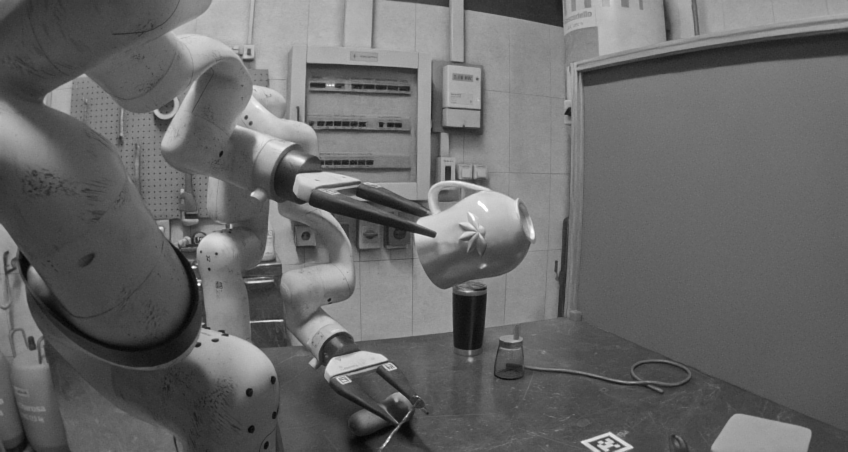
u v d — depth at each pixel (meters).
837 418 0.695
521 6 2.465
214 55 0.470
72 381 1.450
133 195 0.258
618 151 1.371
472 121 2.340
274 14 2.032
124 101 0.391
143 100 0.398
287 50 2.077
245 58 1.979
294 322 0.905
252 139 0.600
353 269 0.940
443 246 0.525
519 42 2.475
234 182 0.614
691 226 1.126
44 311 0.264
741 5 1.518
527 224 0.545
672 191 1.183
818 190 0.775
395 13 2.228
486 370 1.173
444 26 2.322
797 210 0.829
